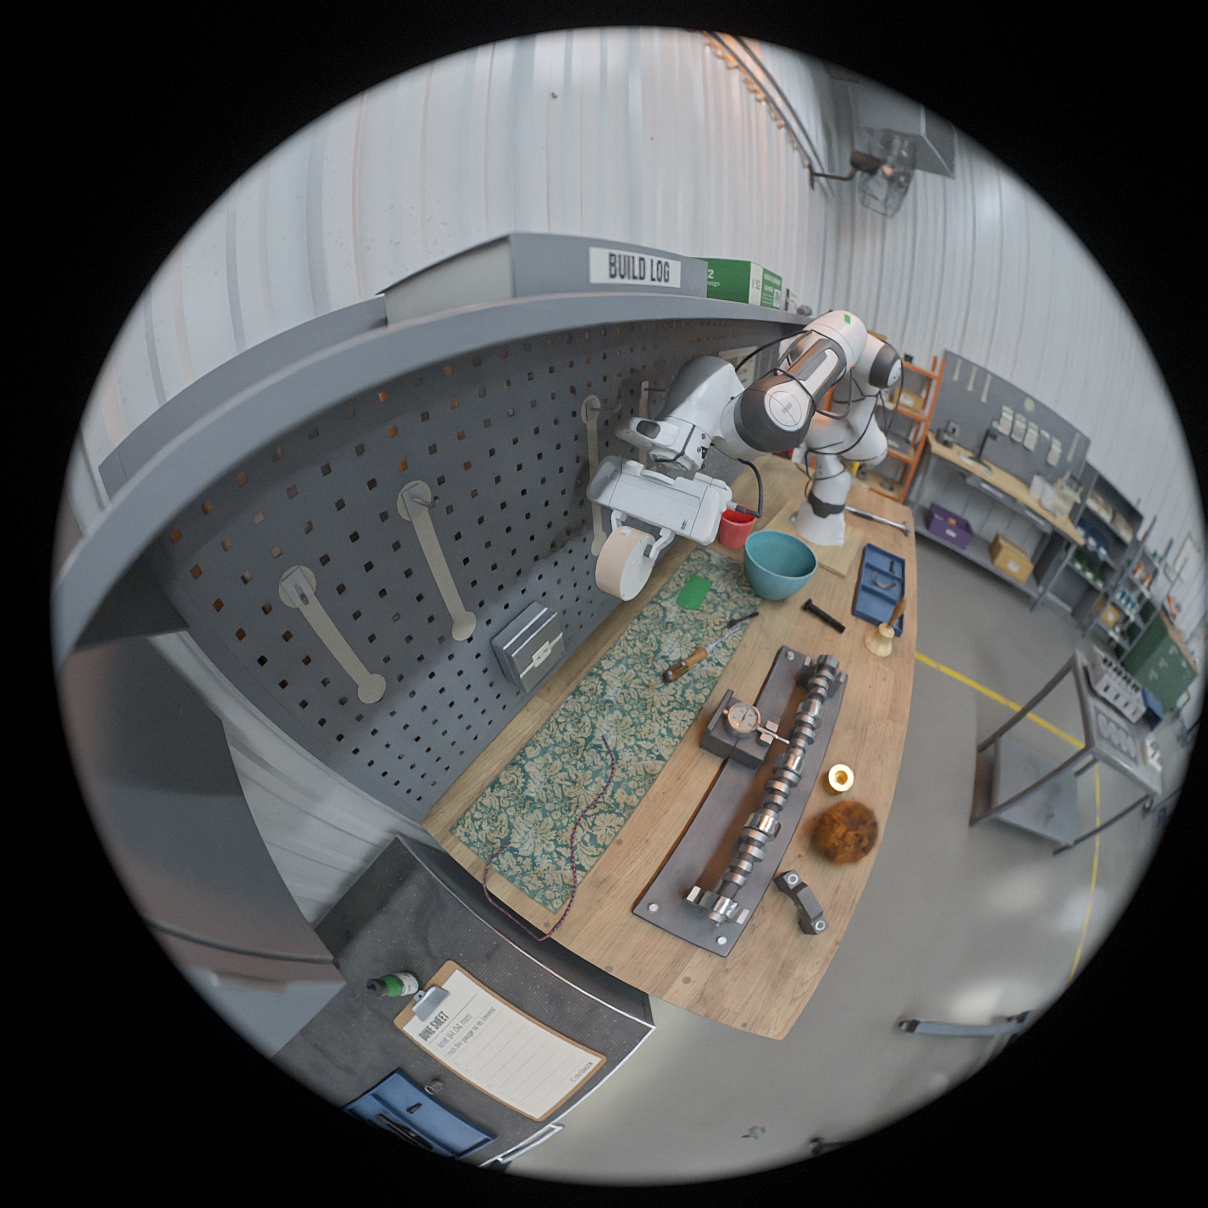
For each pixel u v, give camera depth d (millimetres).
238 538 190
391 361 106
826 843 473
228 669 204
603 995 376
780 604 916
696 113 281
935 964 677
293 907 121
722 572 997
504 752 654
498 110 127
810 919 384
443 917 424
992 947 596
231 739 239
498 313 133
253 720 270
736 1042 652
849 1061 450
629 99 195
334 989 86
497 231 279
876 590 921
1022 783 1029
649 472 508
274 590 238
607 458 538
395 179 138
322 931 337
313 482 240
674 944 418
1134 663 1214
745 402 422
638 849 535
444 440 347
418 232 206
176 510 53
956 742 1445
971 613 2101
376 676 380
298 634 273
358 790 425
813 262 1338
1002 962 495
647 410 655
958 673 1751
